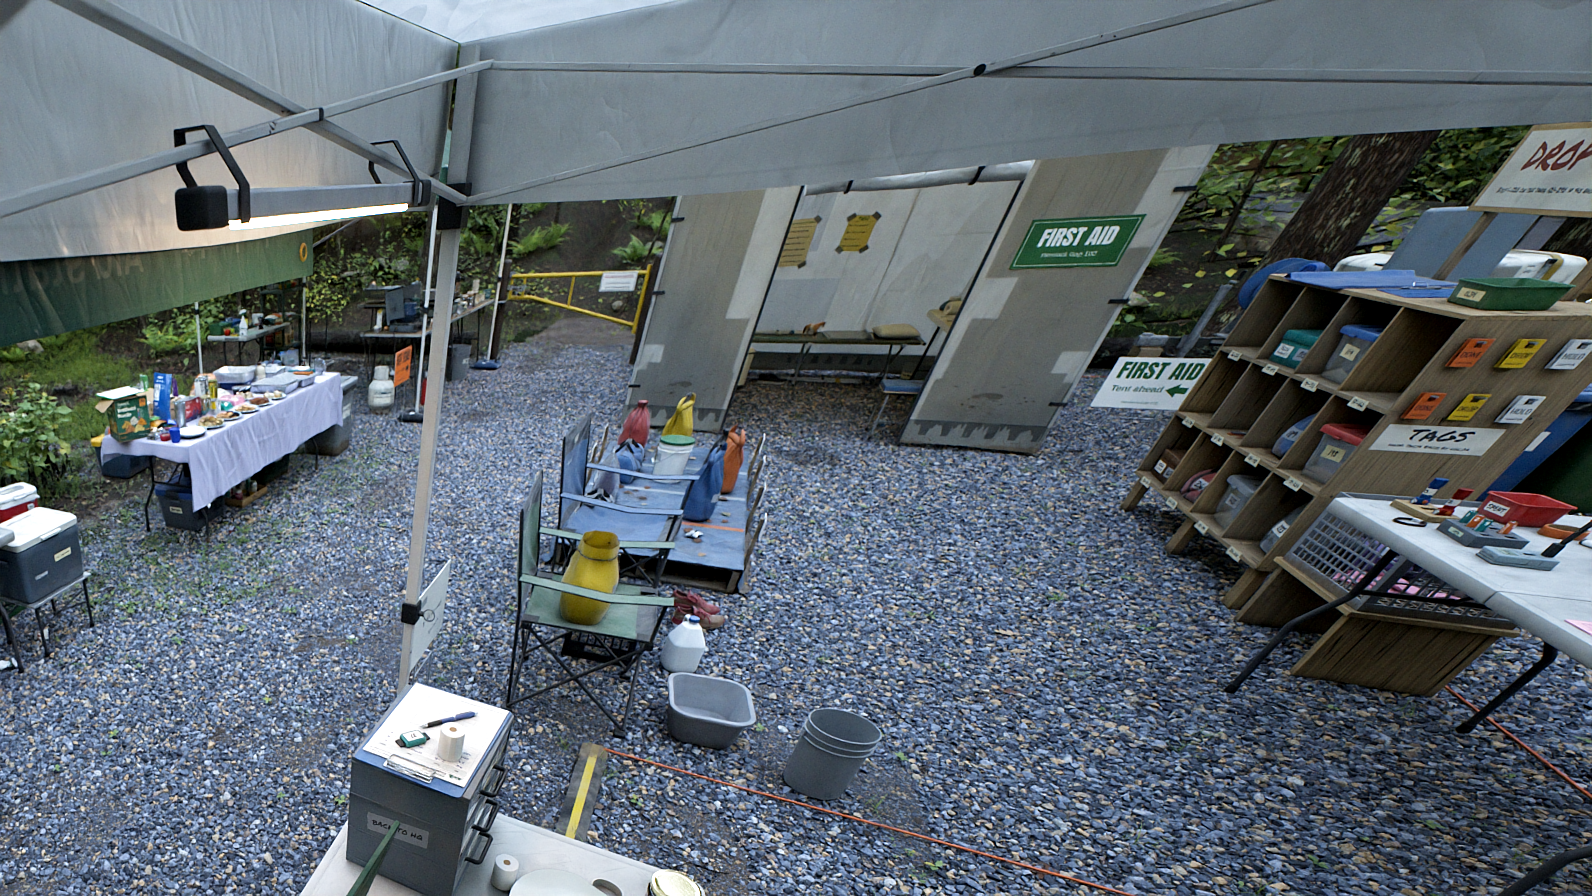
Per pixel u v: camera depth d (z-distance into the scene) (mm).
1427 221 4180
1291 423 3527
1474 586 2129
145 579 4682
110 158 664
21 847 2716
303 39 872
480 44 1254
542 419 7203
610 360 9353
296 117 756
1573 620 1920
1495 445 2827
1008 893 2231
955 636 3429
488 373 9250
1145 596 3607
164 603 4359
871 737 2521
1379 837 2303
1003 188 6587
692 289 5957
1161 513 4387
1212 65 881
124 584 4601
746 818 2568
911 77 1011
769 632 3591
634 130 1201
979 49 968
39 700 3560
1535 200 2988
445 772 1302
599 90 1201
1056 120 964
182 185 760
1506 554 2175
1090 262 4746
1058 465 5161
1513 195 3081
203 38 725
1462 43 791
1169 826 2399
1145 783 2571
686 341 6154
